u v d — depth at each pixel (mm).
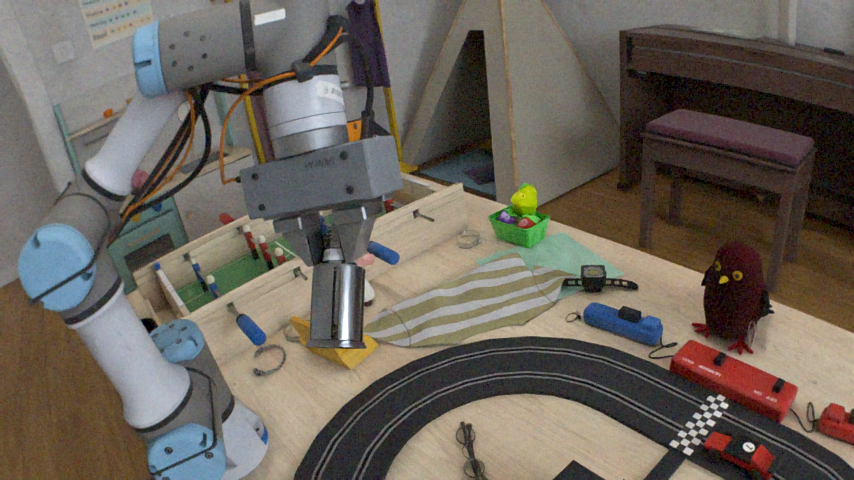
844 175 2151
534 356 797
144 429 434
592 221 2358
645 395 712
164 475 454
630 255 1032
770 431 634
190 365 545
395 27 2676
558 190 2575
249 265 1062
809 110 2127
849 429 593
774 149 1581
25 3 1329
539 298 924
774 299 1784
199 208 1980
